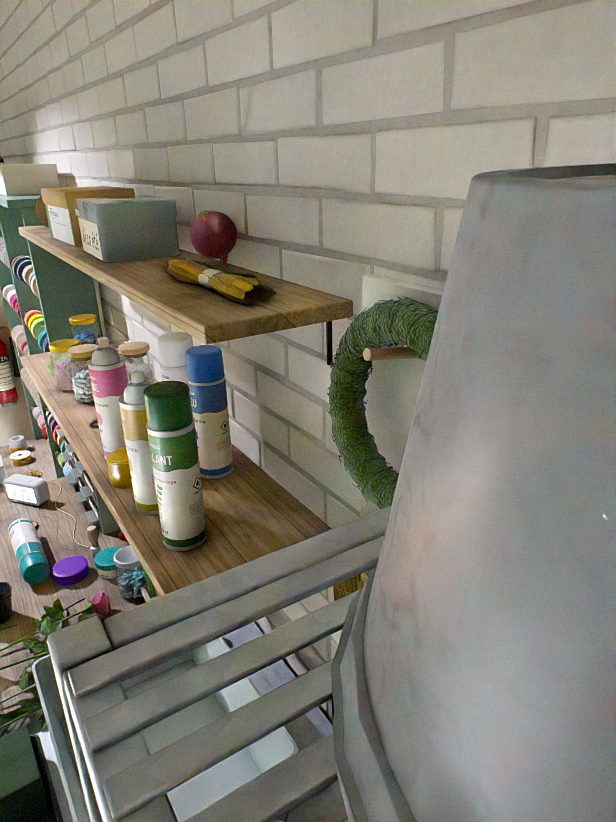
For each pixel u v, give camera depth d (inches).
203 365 39.00
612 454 4.47
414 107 24.06
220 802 8.23
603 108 17.81
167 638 11.03
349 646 9.39
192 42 39.47
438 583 6.39
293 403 38.81
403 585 7.27
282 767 8.67
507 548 5.39
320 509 39.09
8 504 72.50
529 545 5.16
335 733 8.62
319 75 28.88
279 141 33.07
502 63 20.25
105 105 57.77
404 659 7.11
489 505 5.59
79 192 48.42
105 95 57.07
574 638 4.84
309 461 38.73
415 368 25.19
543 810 5.23
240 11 33.53
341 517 36.75
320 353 34.67
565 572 4.86
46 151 86.22
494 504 5.52
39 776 36.97
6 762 37.88
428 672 6.56
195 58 39.51
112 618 11.73
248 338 42.50
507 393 5.37
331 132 29.08
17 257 87.68
